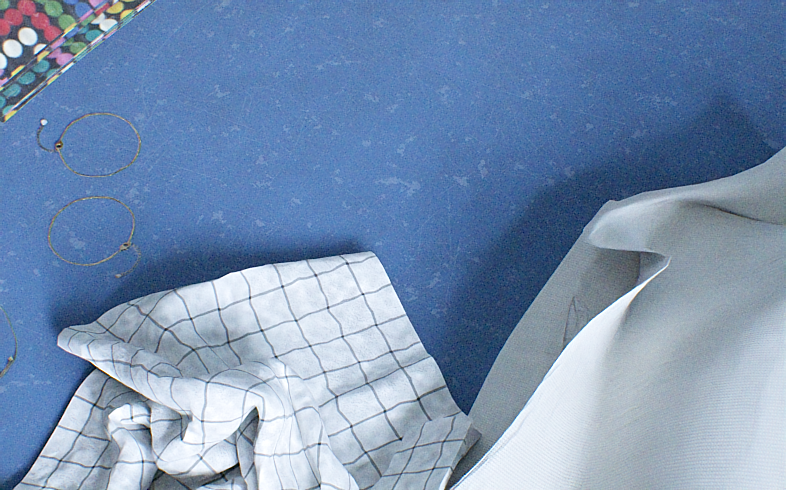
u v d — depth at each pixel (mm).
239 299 1093
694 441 934
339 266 1115
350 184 1181
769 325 949
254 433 1014
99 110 1222
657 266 1040
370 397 1059
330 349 1090
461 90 1236
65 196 1172
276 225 1158
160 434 1001
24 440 1052
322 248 1146
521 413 973
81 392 1069
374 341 1094
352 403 1057
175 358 1049
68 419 1057
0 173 1185
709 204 1108
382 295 1110
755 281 1001
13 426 1058
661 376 988
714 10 1289
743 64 1254
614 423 1005
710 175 1188
